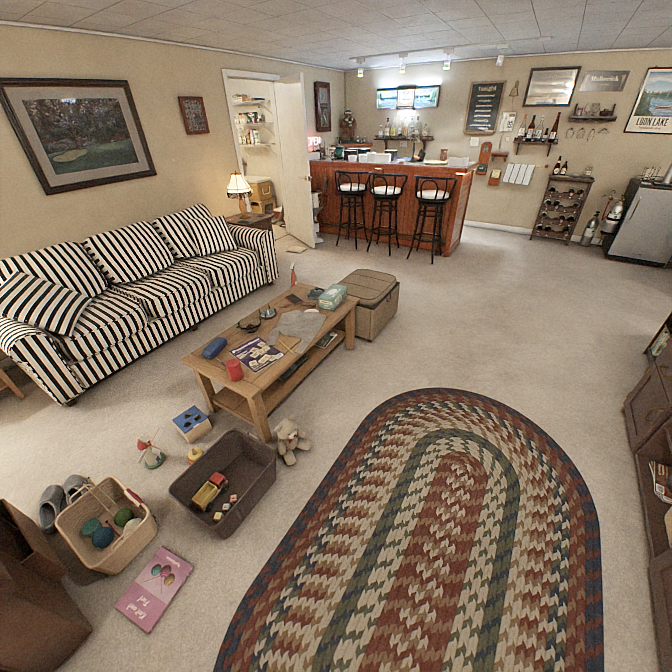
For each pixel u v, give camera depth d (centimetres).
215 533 128.7
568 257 389.0
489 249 416.5
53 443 178.5
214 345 171.8
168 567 125.4
